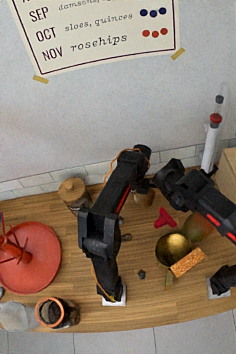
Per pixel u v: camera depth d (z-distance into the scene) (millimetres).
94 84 615
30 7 411
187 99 675
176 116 732
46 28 463
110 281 584
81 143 804
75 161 880
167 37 504
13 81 573
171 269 667
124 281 784
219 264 741
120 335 1369
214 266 742
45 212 1029
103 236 487
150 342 1299
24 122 699
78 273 833
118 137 795
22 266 874
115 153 862
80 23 463
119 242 508
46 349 1366
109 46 521
